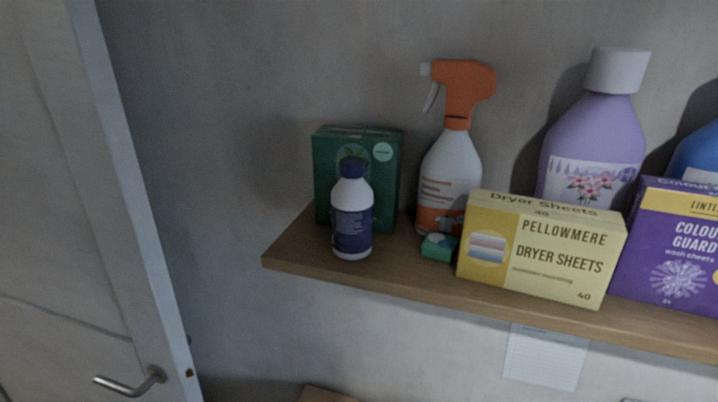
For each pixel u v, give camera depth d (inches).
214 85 26.98
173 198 33.10
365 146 21.78
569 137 18.28
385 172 22.20
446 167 21.19
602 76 16.99
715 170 16.98
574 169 18.63
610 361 27.12
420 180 22.49
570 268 17.76
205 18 24.99
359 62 23.24
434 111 23.18
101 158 24.35
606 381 27.95
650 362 26.20
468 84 19.29
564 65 20.11
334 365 36.39
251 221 31.55
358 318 32.72
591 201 19.16
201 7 24.74
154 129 30.37
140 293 29.59
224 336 39.66
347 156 20.42
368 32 22.33
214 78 26.73
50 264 33.14
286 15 23.33
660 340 16.74
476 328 29.40
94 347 36.26
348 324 33.40
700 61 18.37
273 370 39.68
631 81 16.66
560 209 17.94
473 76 19.04
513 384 30.74
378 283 20.11
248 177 29.64
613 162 18.04
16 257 34.64
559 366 28.57
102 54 22.33
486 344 29.79
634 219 17.31
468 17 20.47
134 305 30.64
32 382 47.04
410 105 23.45
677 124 19.76
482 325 29.11
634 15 18.36
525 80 20.97
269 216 30.73
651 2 17.96
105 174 24.89
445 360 31.82
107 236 27.79
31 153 27.26
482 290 19.43
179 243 35.42
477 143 23.24
